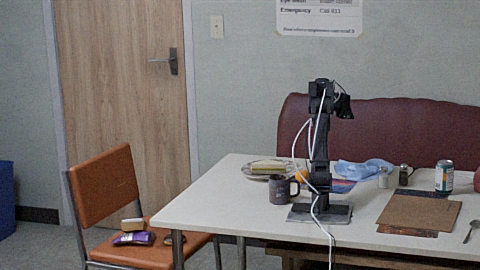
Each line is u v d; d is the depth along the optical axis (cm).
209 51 400.5
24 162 452.5
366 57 378.4
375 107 372.3
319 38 382.3
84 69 425.8
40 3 420.0
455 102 372.5
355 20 374.6
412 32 368.8
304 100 381.9
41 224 459.3
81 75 427.4
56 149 443.8
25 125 445.0
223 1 390.7
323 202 271.0
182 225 267.1
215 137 413.5
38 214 459.8
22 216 463.5
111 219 448.8
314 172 271.0
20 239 438.7
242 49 395.1
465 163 361.0
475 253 241.0
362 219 268.4
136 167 434.2
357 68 381.2
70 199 305.1
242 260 347.3
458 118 361.7
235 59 397.7
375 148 372.1
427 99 367.7
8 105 444.4
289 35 386.1
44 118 440.1
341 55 381.6
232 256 413.9
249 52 394.5
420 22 366.4
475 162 359.9
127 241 312.2
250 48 393.8
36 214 460.2
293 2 380.6
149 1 403.7
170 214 274.9
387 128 370.3
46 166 449.0
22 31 428.1
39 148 446.8
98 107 430.1
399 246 247.0
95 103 429.9
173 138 422.5
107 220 449.7
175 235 275.1
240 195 292.3
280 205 282.0
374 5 370.2
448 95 372.5
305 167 323.0
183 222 267.7
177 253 277.1
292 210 273.2
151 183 434.4
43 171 450.6
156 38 408.5
